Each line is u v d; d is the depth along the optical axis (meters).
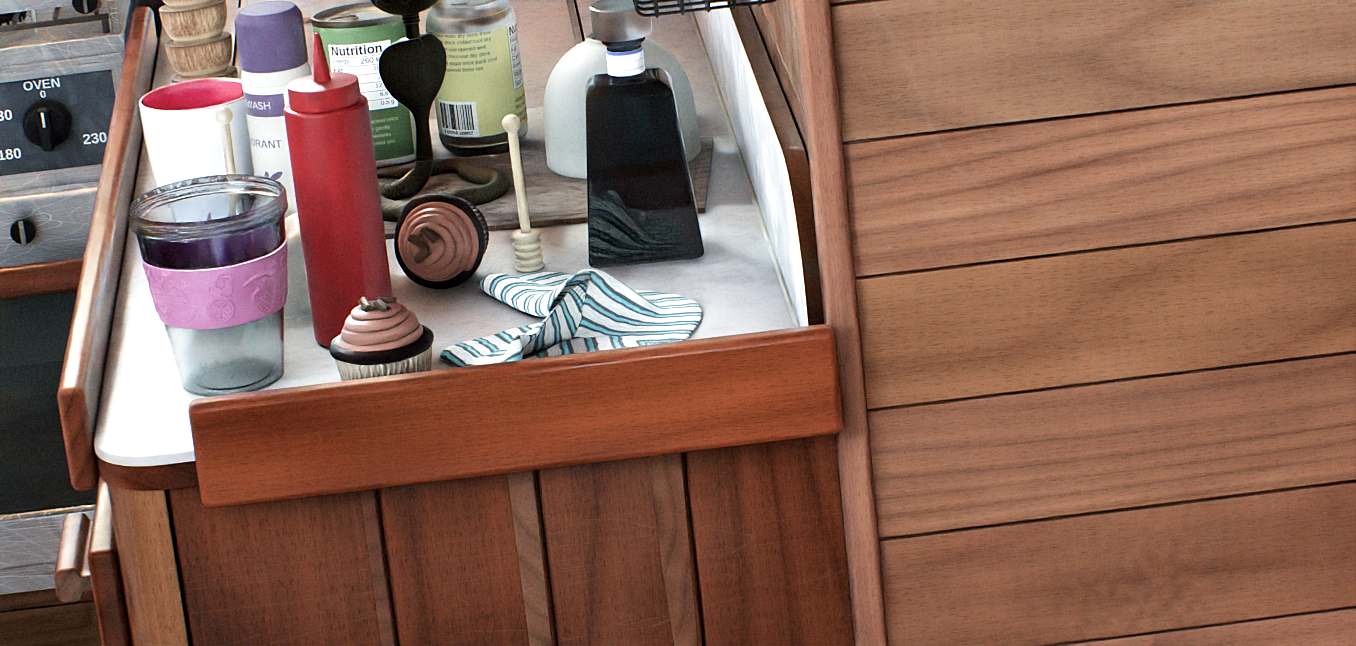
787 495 2.534
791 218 2.549
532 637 2.552
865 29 2.436
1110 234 2.492
